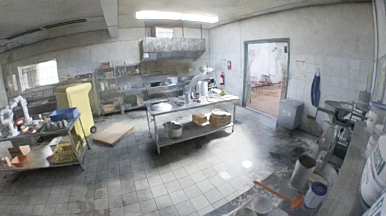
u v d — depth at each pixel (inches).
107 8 75.79
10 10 40.92
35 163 64.76
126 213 52.07
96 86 166.95
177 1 103.07
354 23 49.83
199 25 193.52
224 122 117.80
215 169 80.76
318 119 93.45
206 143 109.60
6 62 105.75
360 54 52.25
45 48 131.92
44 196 49.69
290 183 27.95
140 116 171.56
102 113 170.21
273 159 81.22
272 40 124.76
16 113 111.42
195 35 215.63
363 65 51.75
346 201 5.04
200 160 90.31
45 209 42.26
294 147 88.46
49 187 57.02
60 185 60.99
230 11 127.47
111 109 176.51
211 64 234.45
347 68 64.43
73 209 48.12
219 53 210.02
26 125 69.33
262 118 145.15
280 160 78.80
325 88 84.88
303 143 90.48
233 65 187.77
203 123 126.04
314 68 91.44
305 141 92.32
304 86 103.43
